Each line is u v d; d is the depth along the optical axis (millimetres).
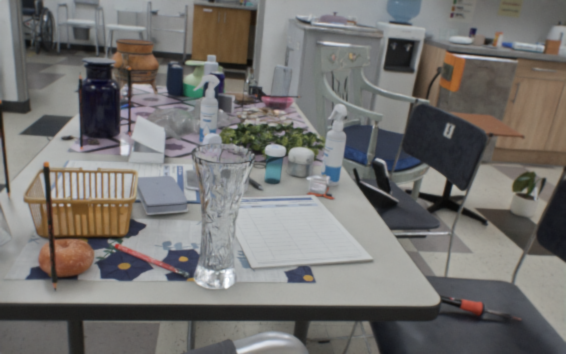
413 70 3961
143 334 1737
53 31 7336
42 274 722
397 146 2435
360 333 1866
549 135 4083
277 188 1131
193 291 723
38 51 6824
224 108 1739
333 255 854
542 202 3402
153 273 754
